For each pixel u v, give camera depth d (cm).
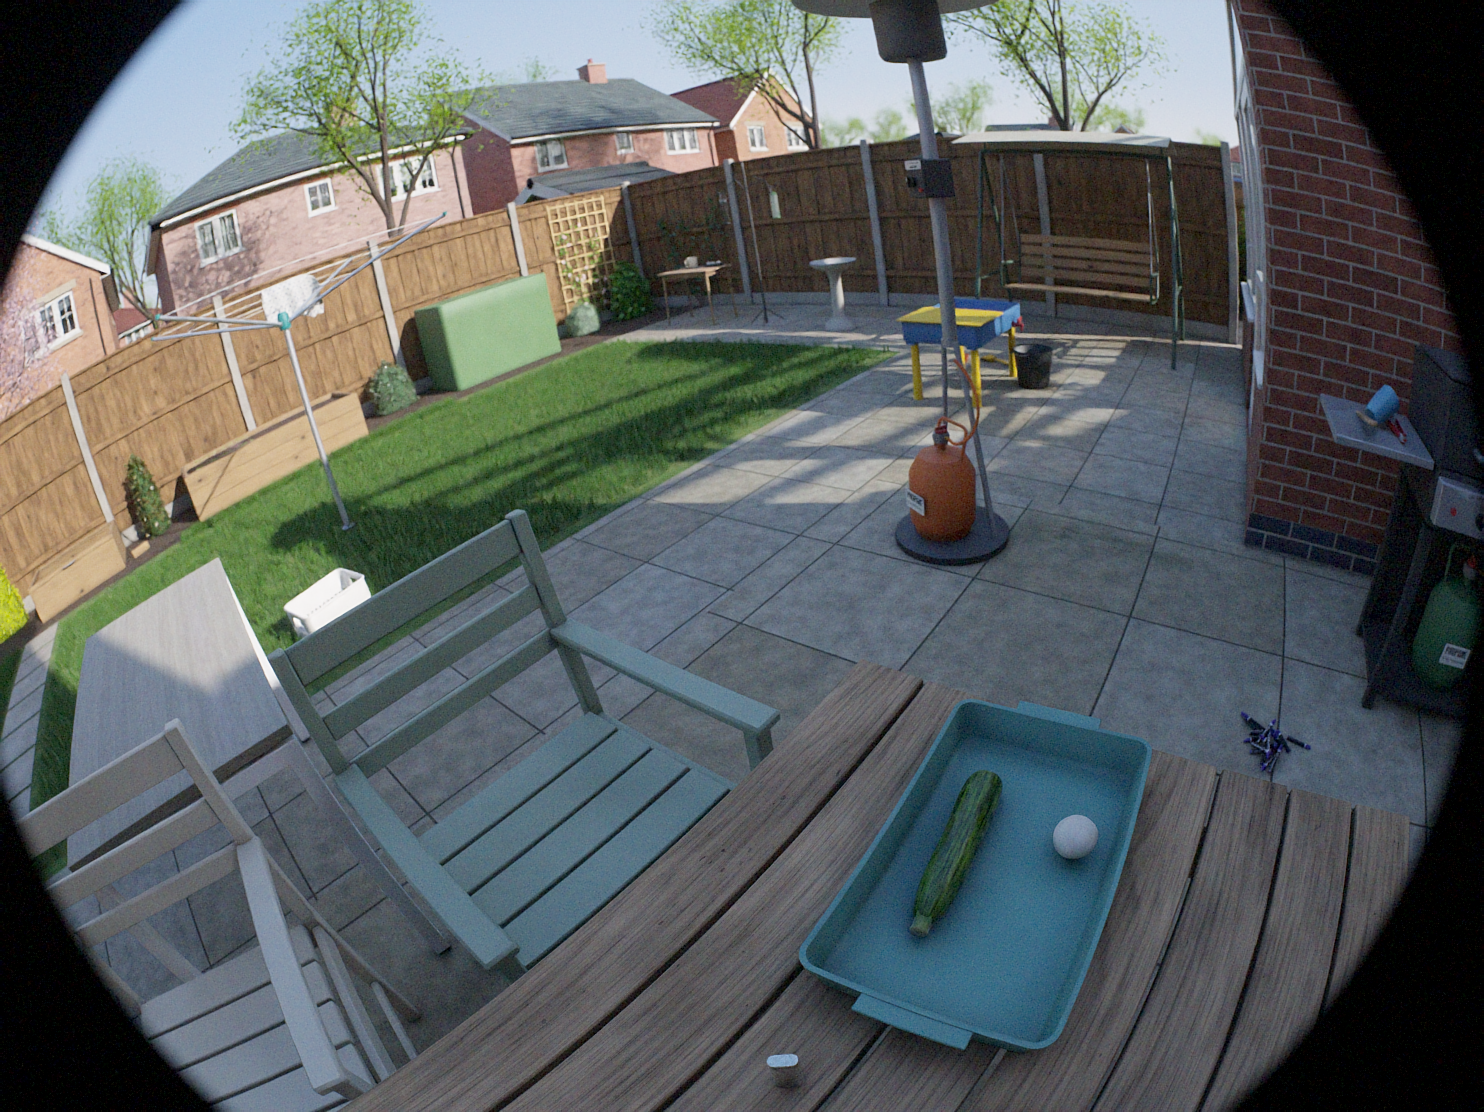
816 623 231.2
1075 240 489.5
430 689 228.3
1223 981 40.0
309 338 601.3
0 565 354.0
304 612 274.6
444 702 117.3
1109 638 194.3
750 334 662.2
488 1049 49.2
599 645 126.3
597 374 611.9
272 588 326.2
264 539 393.5
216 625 135.4
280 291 369.0
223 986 76.3
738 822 73.6
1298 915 41.7
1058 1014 41.6
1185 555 223.3
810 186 693.2
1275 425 191.8
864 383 462.7
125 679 117.6
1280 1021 32.9
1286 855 48.6
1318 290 157.1
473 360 678.0
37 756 198.1
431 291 697.7
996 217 524.4
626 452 409.5
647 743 133.3
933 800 70.8
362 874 153.8
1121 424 341.9
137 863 71.8
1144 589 211.6
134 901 70.5
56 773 187.2
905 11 165.9
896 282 687.6
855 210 675.6
